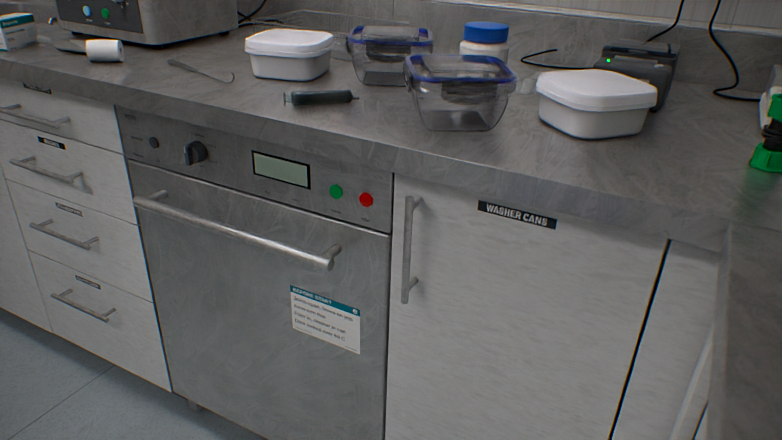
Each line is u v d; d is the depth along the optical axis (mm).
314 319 1076
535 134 847
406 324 970
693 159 778
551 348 851
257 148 968
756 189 697
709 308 715
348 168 894
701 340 737
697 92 1083
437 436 1047
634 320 770
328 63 1122
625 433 850
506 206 791
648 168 745
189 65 1143
